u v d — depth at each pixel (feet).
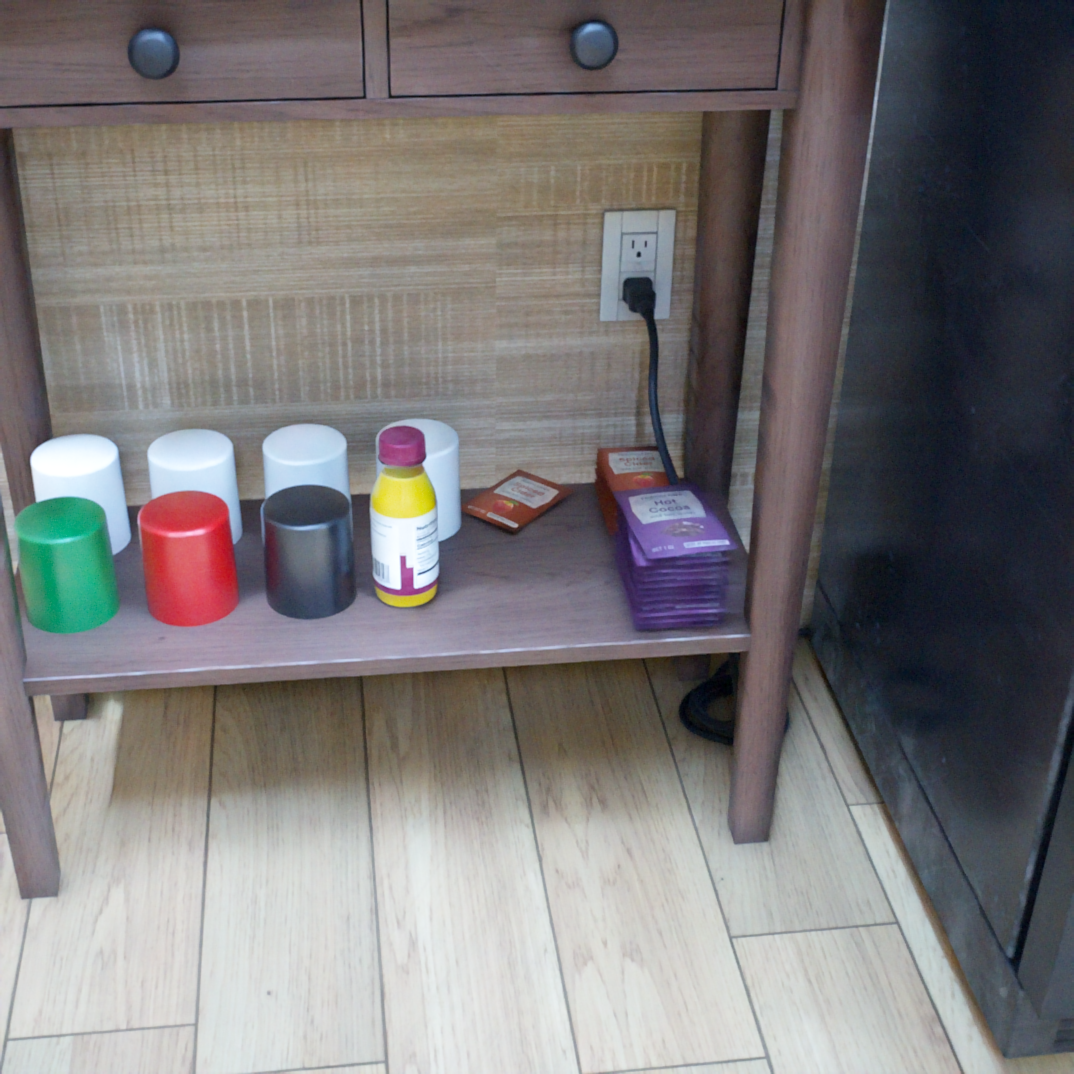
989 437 4.166
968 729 4.412
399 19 3.677
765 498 4.461
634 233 5.200
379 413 5.430
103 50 3.627
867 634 5.226
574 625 4.747
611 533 5.158
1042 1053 4.288
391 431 4.627
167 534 4.559
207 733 5.539
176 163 4.904
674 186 5.149
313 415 5.402
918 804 4.835
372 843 5.102
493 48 3.739
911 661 4.831
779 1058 4.407
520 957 4.702
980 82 4.096
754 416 5.623
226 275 5.109
